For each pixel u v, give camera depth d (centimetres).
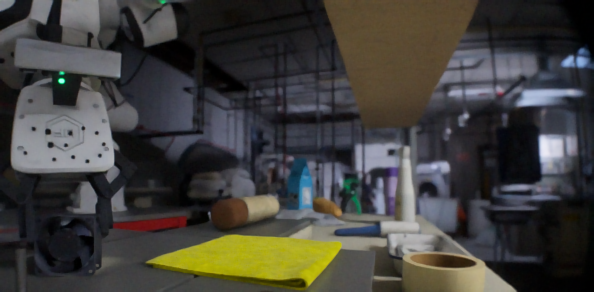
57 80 26.8
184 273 30.6
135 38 74.8
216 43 300.3
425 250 58.2
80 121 30.8
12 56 26.7
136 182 373.2
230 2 273.9
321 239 78.2
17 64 22.0
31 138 27.4
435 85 84.5
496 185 671.3
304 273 26.9
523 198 292.4
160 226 92.6
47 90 29.6
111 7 84.3
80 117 30.9
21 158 26.3
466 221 572.0
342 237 81.4
